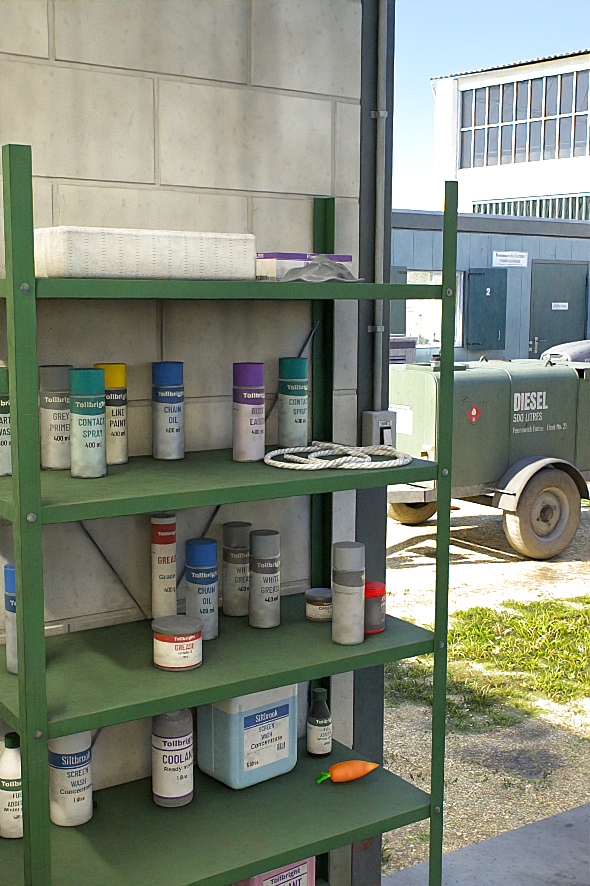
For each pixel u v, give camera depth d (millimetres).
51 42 2120
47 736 1785
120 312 2261
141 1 2208
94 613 2307
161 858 2061
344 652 2147
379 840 2830
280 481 1988
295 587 2589
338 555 2177
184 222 2318
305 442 2437
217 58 2316
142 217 2263
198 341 2369
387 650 2172
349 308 2582
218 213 2360
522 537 6500
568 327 14771
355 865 2794
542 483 6532
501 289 13727
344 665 2115
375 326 2610
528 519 6505
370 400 2647
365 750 2768
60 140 2149
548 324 14554
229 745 2320
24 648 1745
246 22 2344
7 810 2122
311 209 2491
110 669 2043
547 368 6862
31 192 1666
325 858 2697
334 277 2092
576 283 14758
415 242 13151
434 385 6302
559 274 14559
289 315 2491
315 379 2540
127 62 2206
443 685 2263
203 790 2347
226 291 1876
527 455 6768
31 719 1765
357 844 2789
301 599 2526
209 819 2216
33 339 1694
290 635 2254
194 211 2328
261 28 2365
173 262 1936
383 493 2703
